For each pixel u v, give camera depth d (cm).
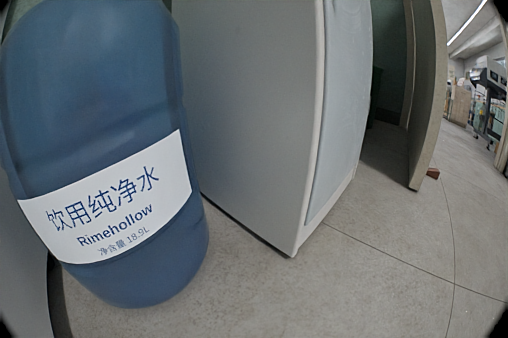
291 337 15.1
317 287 21.3
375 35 87.9
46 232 7.4
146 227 13.6
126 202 11.6
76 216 8.6
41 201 6.6
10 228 6.9
